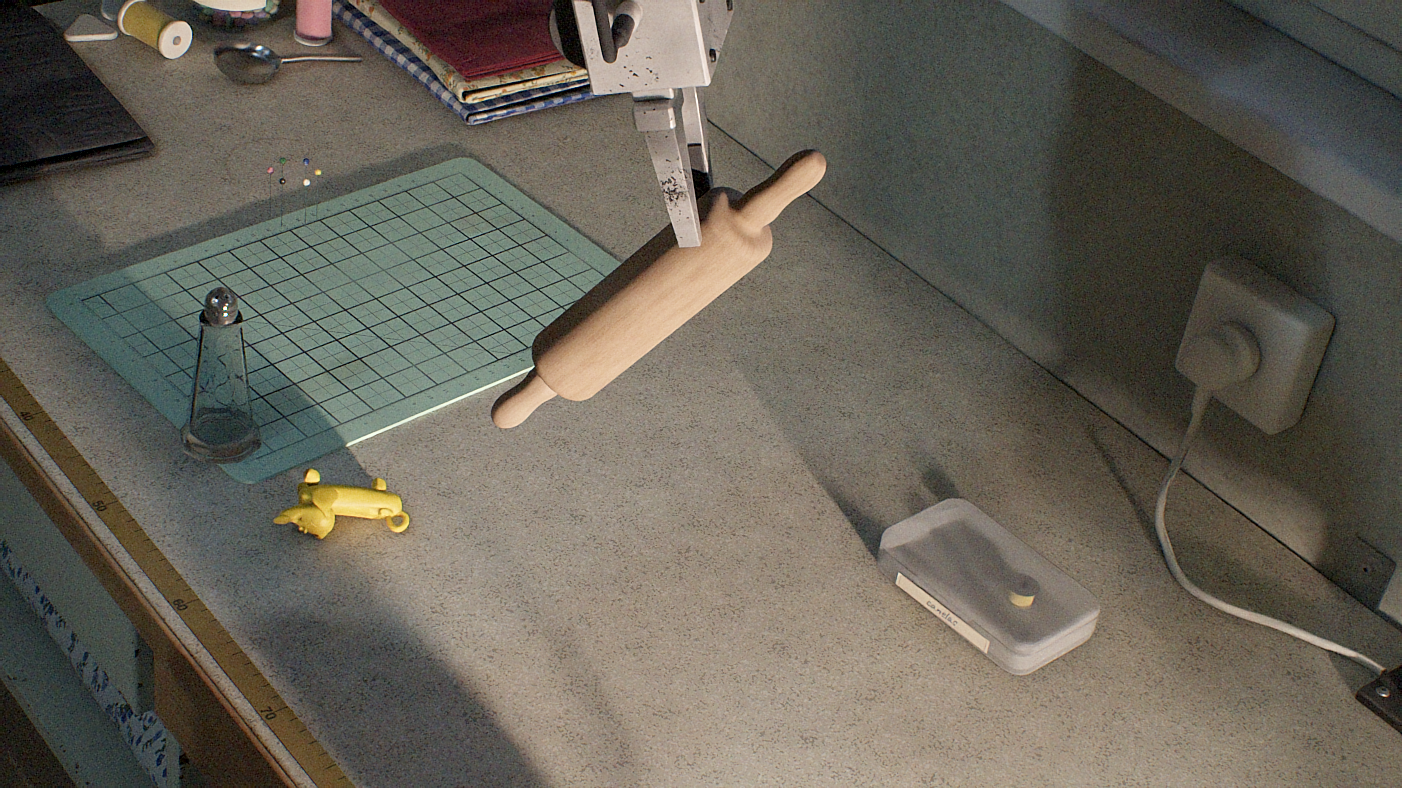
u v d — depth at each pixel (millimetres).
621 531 1353
